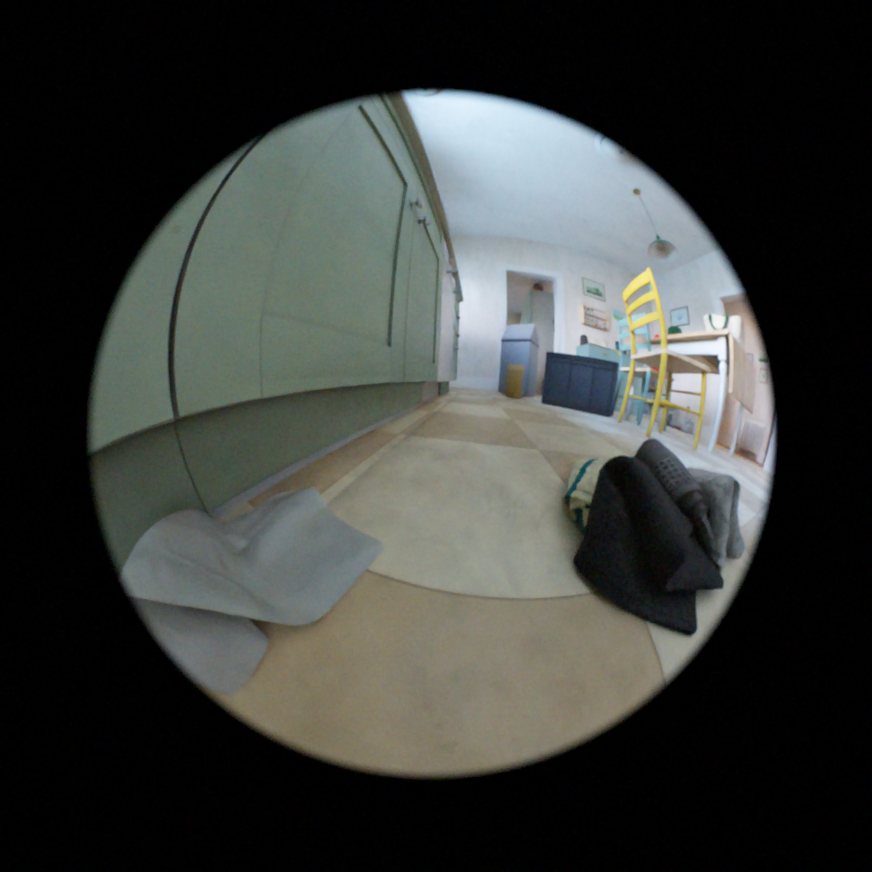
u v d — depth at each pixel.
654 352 0.444
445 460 0.282
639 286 0.377
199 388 0.057
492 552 0.121
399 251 0.266
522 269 1.969
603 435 0.482
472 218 1.539
